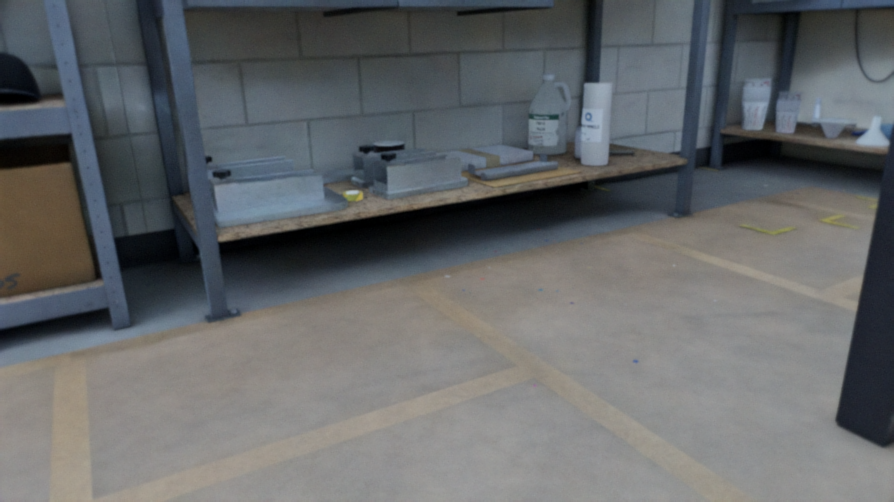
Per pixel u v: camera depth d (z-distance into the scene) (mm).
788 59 3250
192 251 2020
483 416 1154
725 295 1654
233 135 2044
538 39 2533
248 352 1417
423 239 2187
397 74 2271
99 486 997
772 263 1872
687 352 1365
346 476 1004
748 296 1644
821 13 3163
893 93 2948
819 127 3088
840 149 3202
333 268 1930
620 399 1196
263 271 1921
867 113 3061
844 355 1334
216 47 1950
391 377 1296
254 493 972
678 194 2369
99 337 1512
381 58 2225
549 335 1459
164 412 1194
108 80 1830
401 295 1711
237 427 1141
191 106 1424
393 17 2208
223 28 1946
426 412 1169
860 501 922
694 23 2176
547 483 976
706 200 2594
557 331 1478
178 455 1067
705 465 1007
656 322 1510
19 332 1550
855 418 1066
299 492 971
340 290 1758
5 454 1082
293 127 2134
